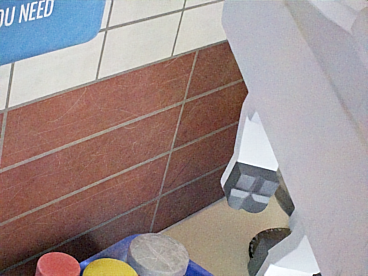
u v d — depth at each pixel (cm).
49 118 72.6
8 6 45.5
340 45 28.5
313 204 27.1
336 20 27.1
